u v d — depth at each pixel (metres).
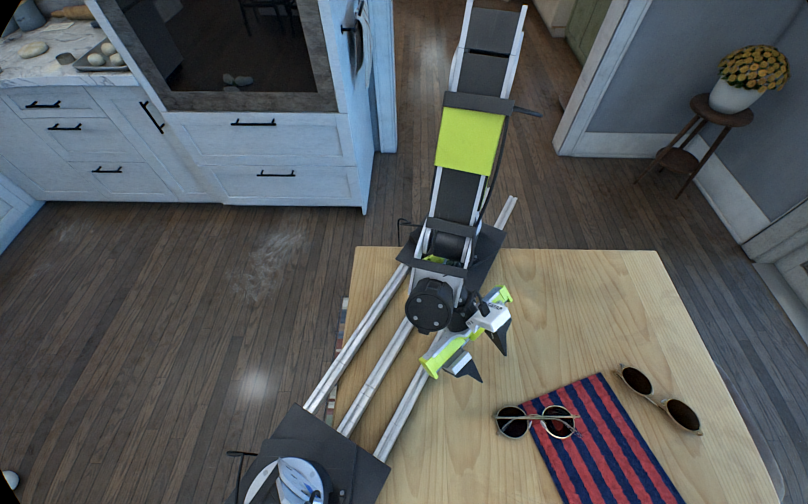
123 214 1.975
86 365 1.454
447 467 0.497
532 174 2.208
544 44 3.369
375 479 0.465
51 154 1.620
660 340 0.615
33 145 1.583
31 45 1.372
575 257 0.724
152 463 1.244
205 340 1.526
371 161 2.202
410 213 1.994
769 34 1.672
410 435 0.521
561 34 3.450
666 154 2.011
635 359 0.594
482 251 0.681
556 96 2.785
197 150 1.567
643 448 0.509
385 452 0.490
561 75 2.996
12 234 1.855
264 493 0.372
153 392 1.392
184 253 1.811
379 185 2.133
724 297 1.679
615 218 1.986
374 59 1.792
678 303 0.660
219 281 1.710
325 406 1.362
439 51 3.253
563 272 0.701
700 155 2.146
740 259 1.818
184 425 1.320
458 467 0.497
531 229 1.930
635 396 0.557
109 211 1.988
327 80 1.279
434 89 2.830
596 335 0.620
